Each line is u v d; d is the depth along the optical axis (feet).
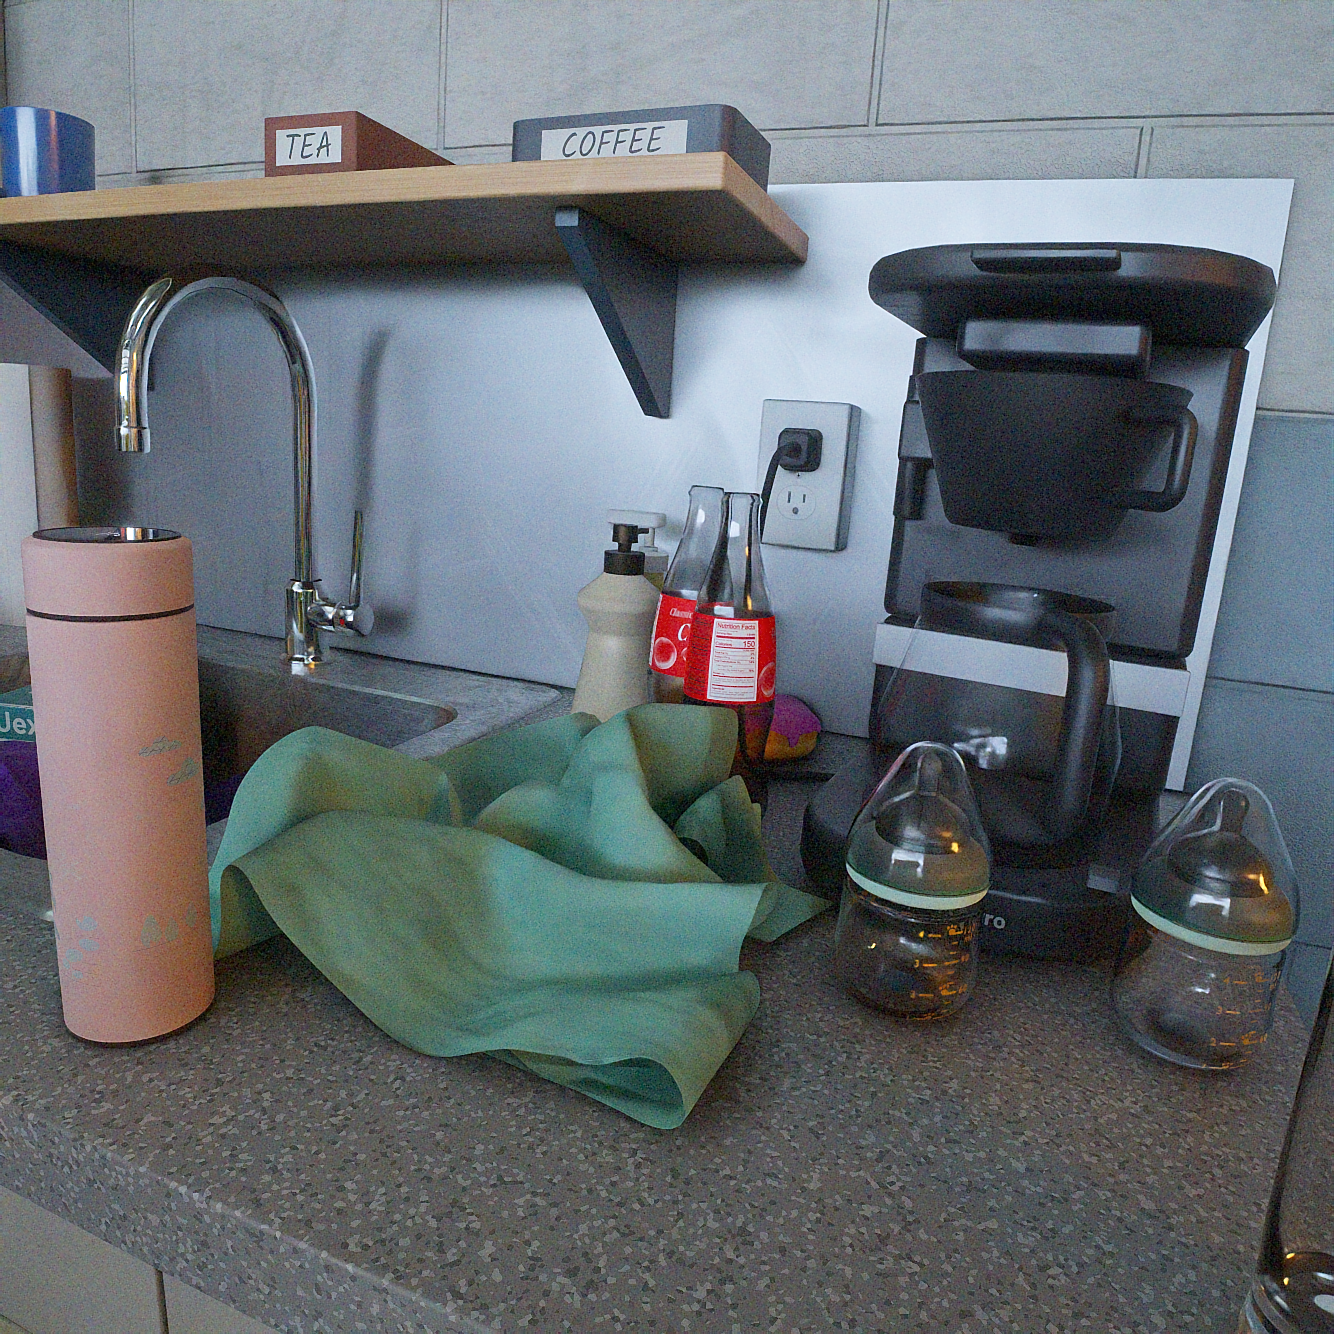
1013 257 1.286
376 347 3.014
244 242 2.669
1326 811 2.287
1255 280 1.299
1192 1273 0.919
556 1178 1.000
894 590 2.044
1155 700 1.838
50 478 3.257
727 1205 0.979
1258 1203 1.016
